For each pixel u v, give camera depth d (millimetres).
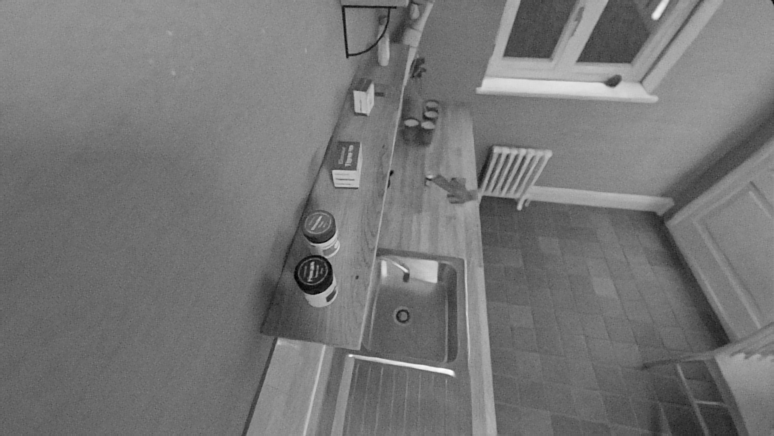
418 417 981
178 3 315
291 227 695
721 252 2066
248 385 563
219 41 382
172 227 338
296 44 613
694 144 2069
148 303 317
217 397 465
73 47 226
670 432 1673
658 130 2026
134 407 315
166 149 318
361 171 845
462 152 1757
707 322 2018
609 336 1976
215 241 418
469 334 1133
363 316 596
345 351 1106
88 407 267
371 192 795
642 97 1846
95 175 250
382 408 1000
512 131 2198
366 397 1019
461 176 1638
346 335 574
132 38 269
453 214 1481
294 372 799
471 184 1600
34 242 215
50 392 236
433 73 1948
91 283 257
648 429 1680
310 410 998
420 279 1457
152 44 289
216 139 397
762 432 1289
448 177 1636
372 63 1231
